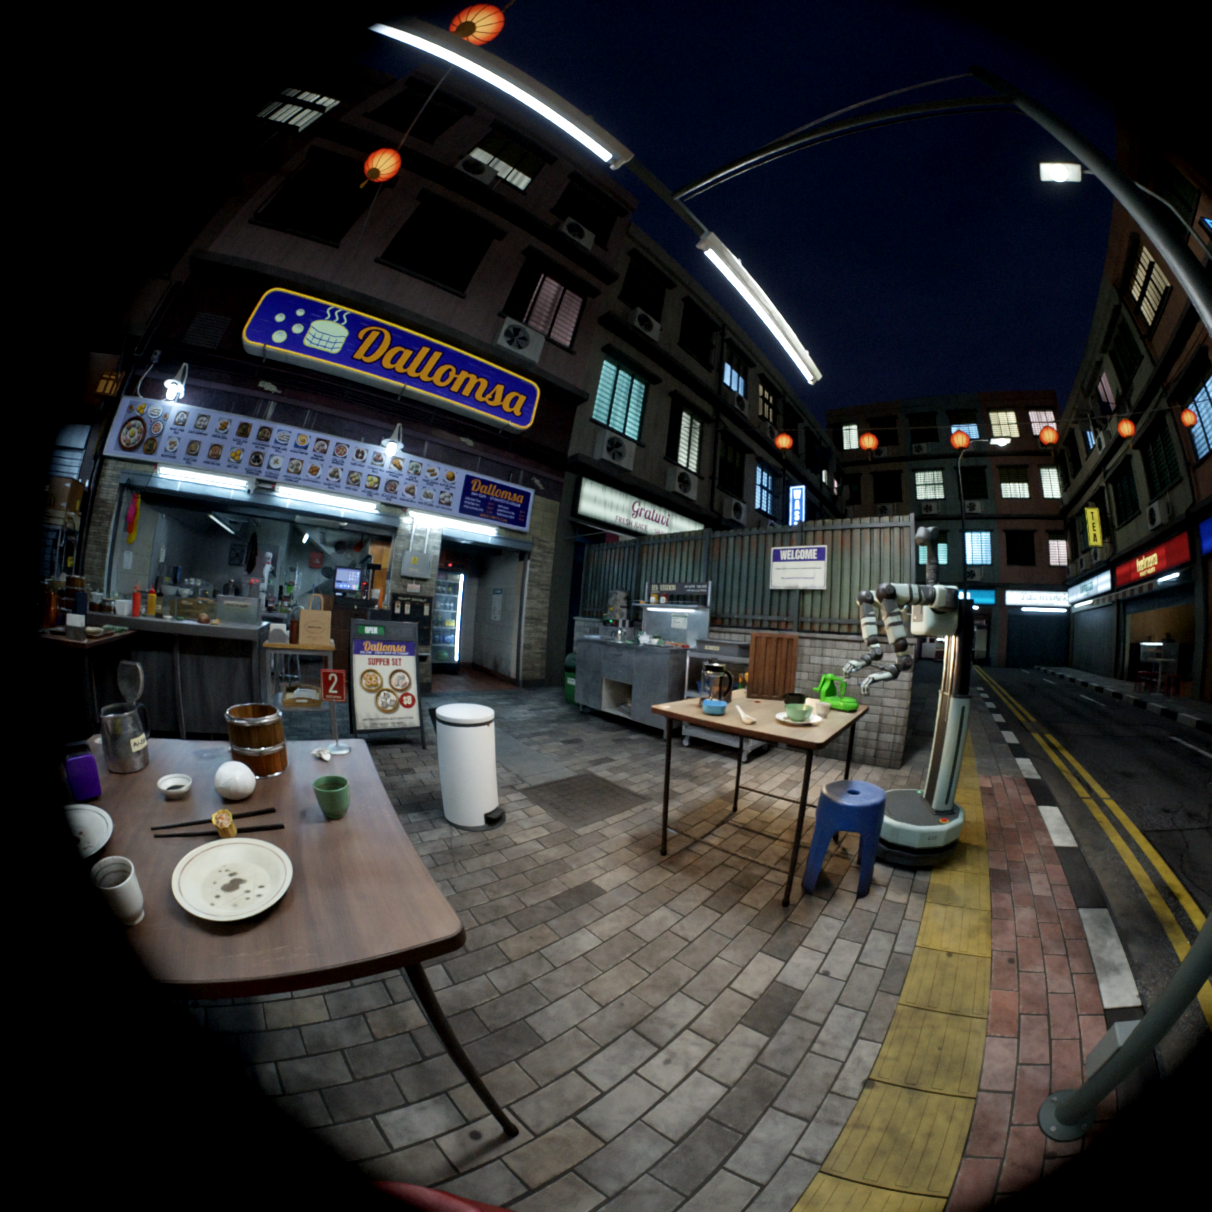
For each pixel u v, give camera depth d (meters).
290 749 0.510
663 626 4.266
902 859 1.412
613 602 4.310
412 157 1.954
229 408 1.661
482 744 1.602
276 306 1.625
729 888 1.359
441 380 3.661
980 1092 0.253
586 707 4.541
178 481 1.299
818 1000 0.727
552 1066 0.441
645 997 0.744
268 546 4.016
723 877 1.441
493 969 0.727
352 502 3.112
